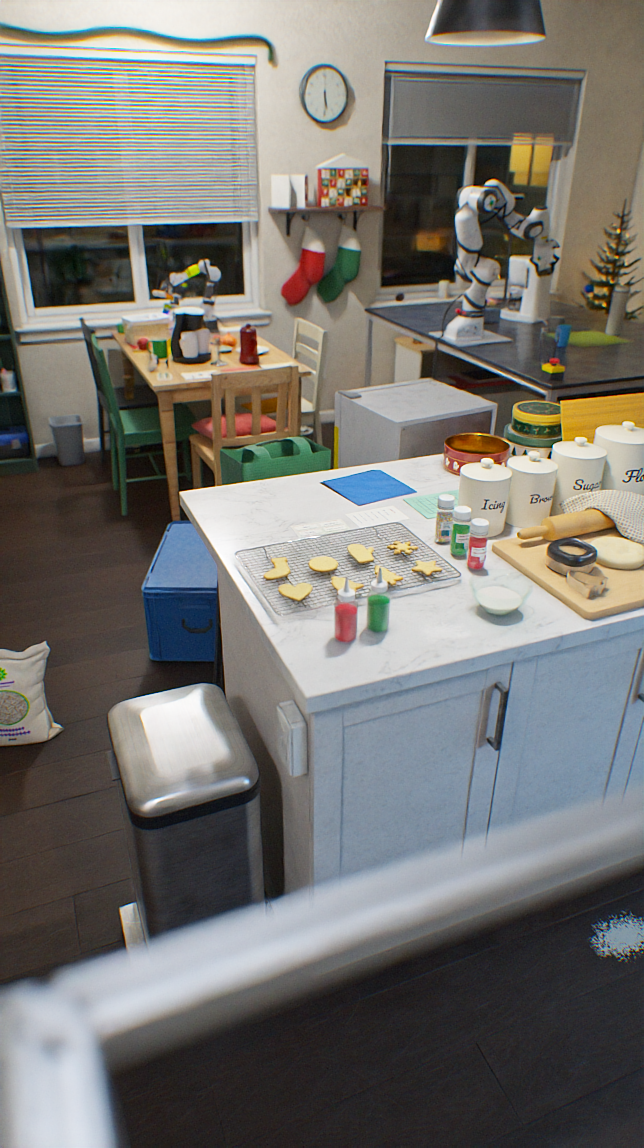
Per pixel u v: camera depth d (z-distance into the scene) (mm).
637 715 1744
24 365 4647
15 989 1815
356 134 4768
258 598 1613
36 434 4853
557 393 3293
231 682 1997
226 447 3767
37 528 4006
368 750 1474
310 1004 1787
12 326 4279
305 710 1339
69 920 1978
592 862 305
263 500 2061
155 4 4095
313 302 5141
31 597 3393
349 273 5062
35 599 3378
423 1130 1559
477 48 4809
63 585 3487
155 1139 1542
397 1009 1777
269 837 1895
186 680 2870
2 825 2254
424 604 1595
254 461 2298
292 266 4983
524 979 1843
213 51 4289
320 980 267
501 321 4461
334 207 4749
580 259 5760
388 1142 1540
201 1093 1618
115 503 4296
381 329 5411
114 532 3968
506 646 1461
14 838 2212
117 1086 1629
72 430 4690
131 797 1496
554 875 299
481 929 1960
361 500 2058
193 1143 1537
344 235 4951
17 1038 232
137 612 3288
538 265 4149
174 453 3890
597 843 297
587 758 1757
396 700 1434
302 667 1400
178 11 4147
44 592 3432
